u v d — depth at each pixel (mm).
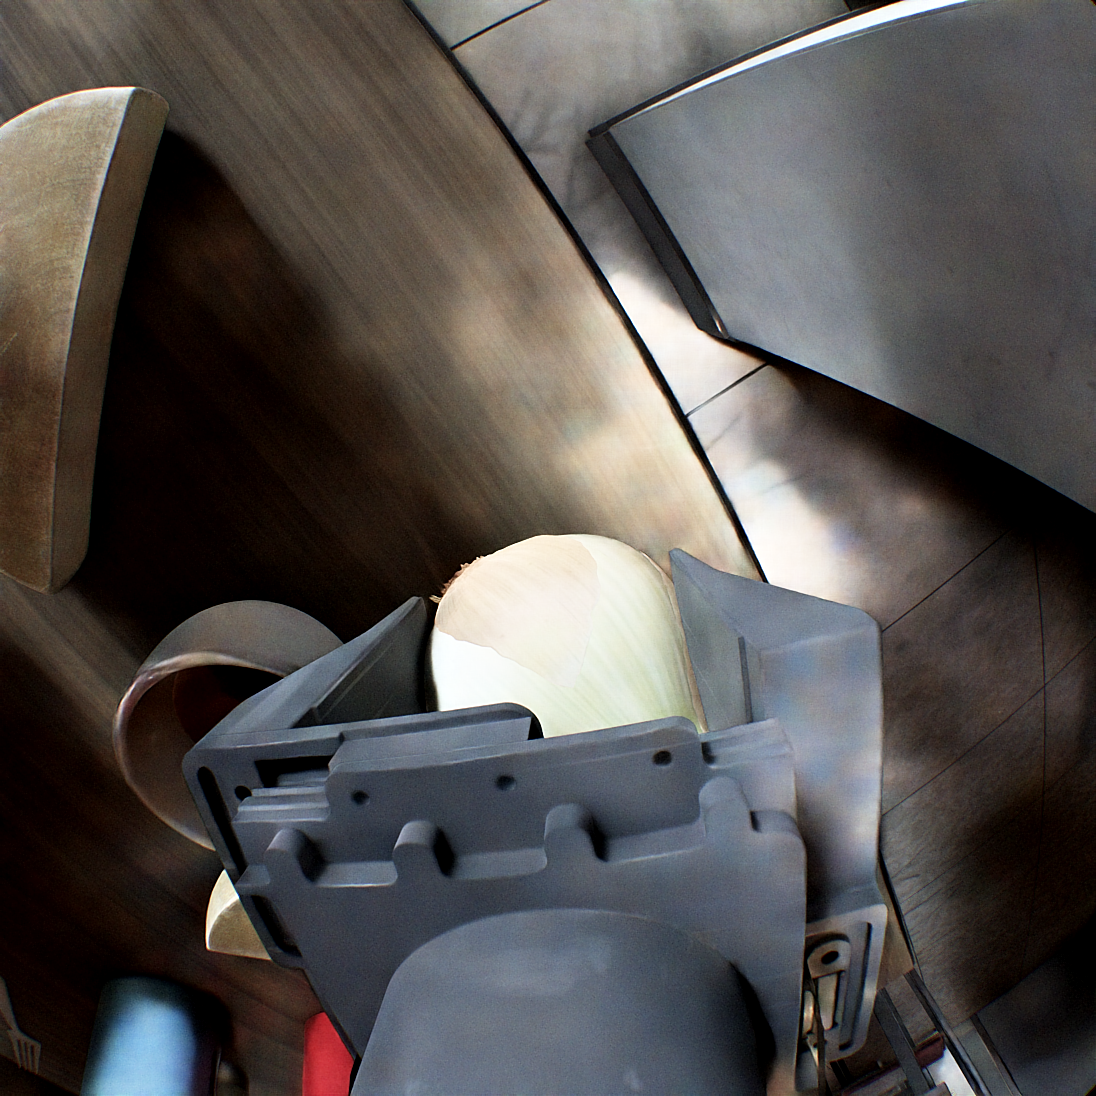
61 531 166
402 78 152
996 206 261
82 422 163
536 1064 58
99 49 132
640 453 207
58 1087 412
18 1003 312
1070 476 327
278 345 179
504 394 194
